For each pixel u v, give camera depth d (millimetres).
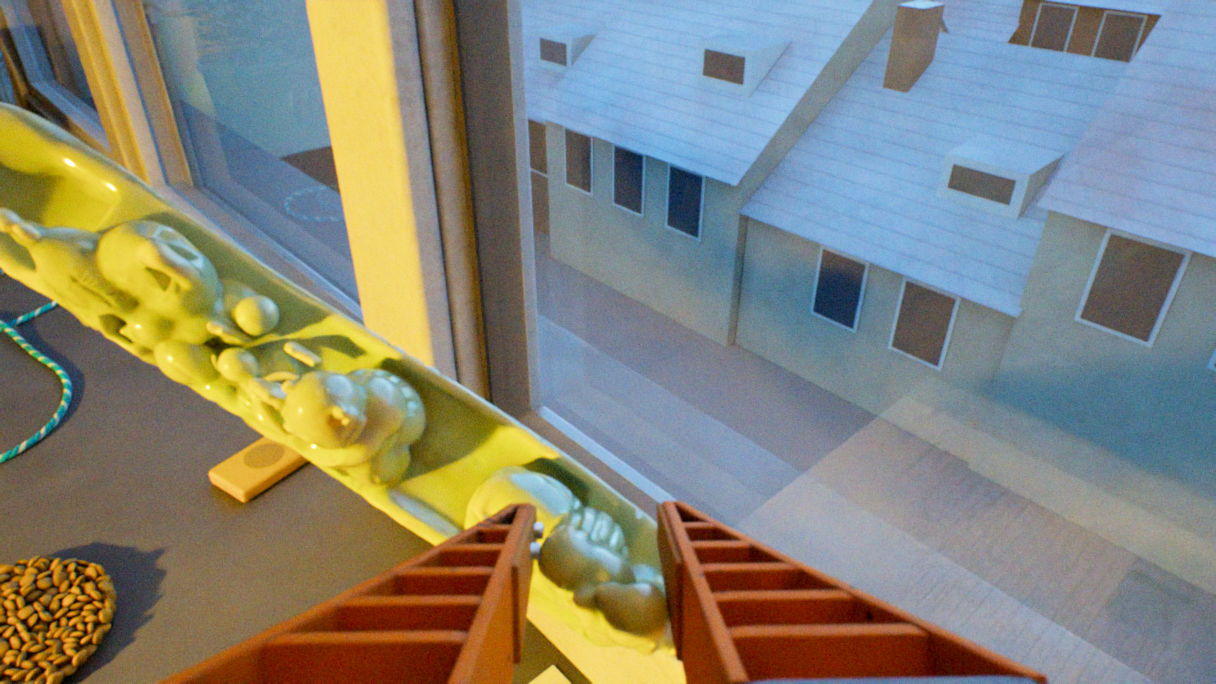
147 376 635
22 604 426
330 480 533
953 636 89
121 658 416
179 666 412
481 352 405
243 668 87
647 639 127
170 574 464
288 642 89
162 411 596
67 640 412
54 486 526
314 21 342
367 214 373
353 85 336
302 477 535
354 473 170
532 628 433
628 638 128
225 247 186
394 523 499
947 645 88
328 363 188
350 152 362
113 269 167
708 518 141
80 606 429
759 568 114
